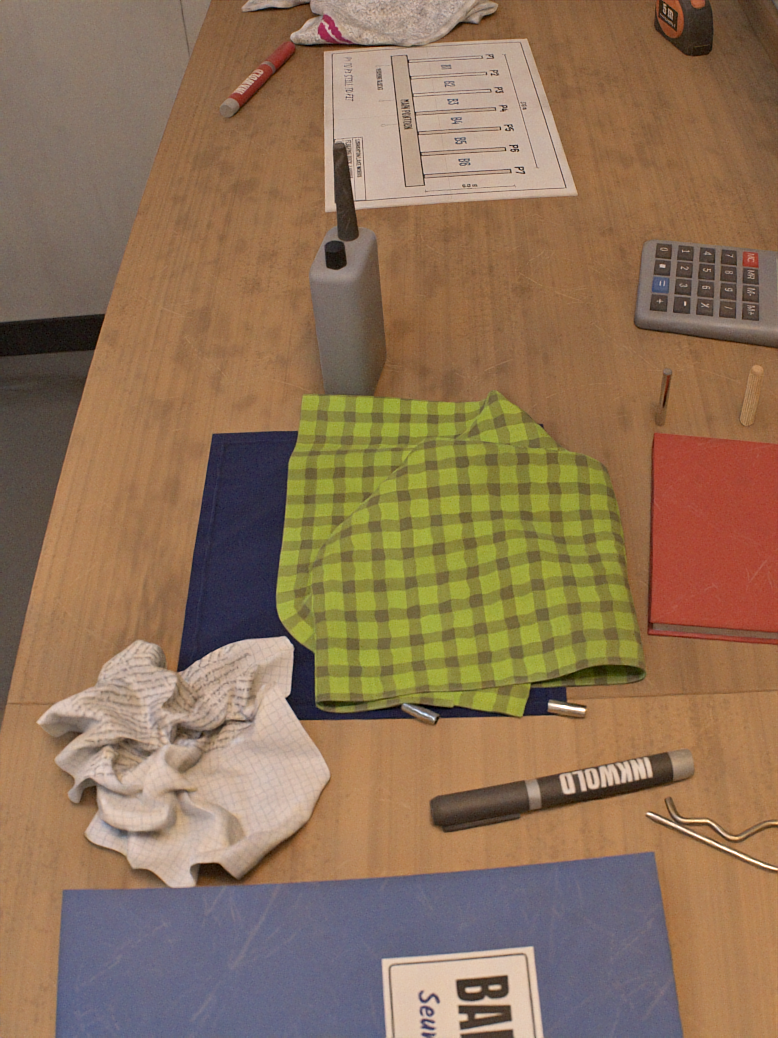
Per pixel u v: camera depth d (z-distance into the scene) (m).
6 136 1.628
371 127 1.030
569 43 1.133
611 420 0.784
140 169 1.689
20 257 1.813
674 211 0.934
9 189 1.706
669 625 0.669
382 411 0.787
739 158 0.985
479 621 0.675
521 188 0.956
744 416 0.768
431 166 0.983
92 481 0.771
